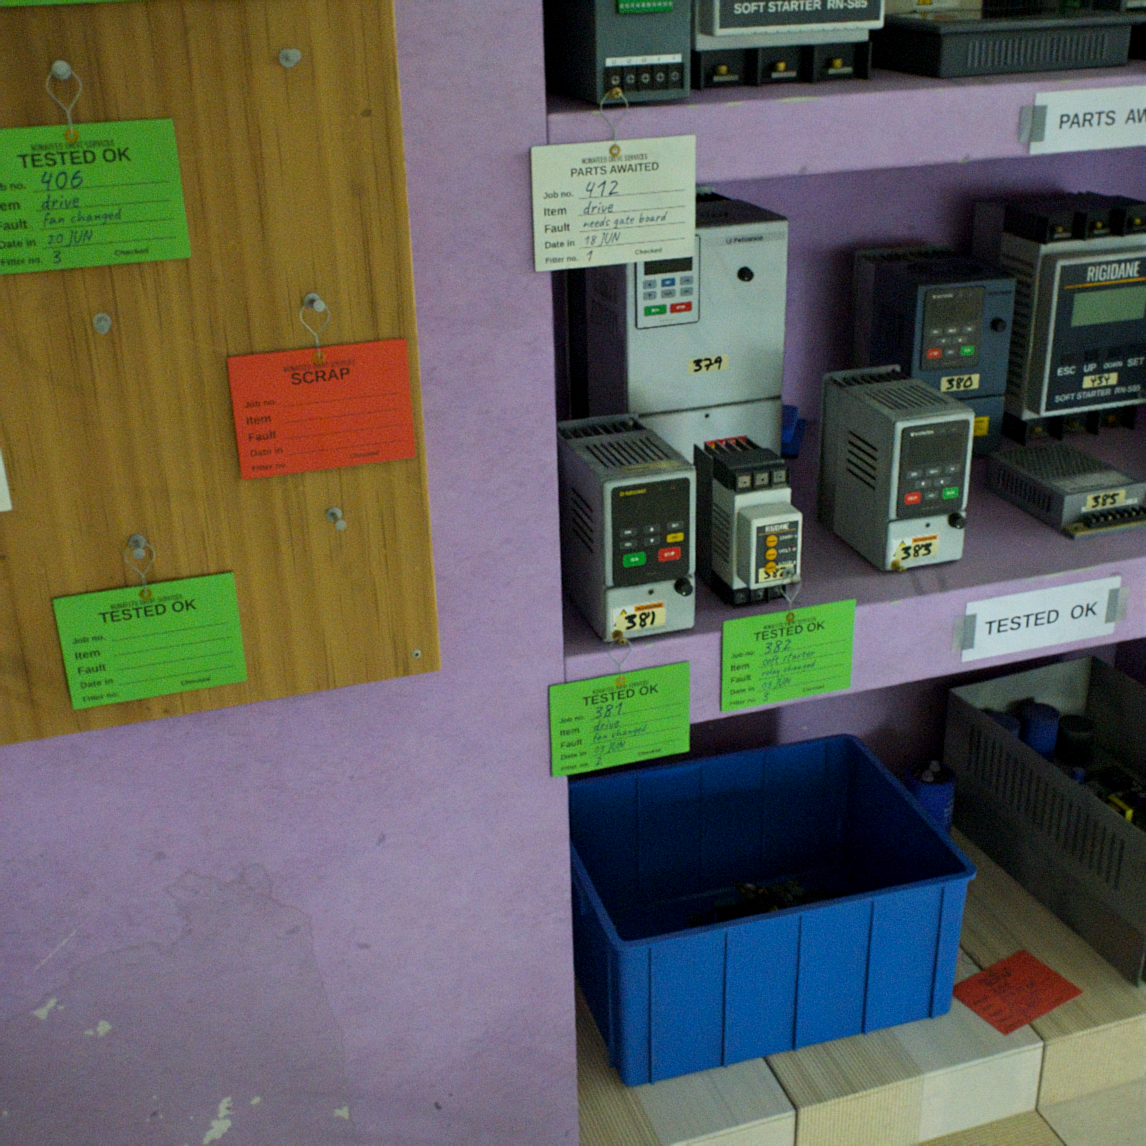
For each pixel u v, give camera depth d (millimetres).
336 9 976
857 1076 1590
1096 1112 1666
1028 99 1185
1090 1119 1656
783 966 1568
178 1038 1277
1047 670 2012
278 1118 1345
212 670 1124
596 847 1809
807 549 1452
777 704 1342
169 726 1160
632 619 1261
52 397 1015
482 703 1243
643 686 1283
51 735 1111
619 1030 1555
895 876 1773
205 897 1231
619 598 1250
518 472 1170
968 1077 1613
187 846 1207
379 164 1024
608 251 1118
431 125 1044
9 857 1161
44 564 1059
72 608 1072
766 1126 1542
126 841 1188
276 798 1216
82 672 1092
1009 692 2000
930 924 1605
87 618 1078
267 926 1261
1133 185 1834
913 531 1375
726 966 1540
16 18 920
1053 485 1485
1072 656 2107
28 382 1006
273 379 1053
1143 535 1463
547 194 1086
